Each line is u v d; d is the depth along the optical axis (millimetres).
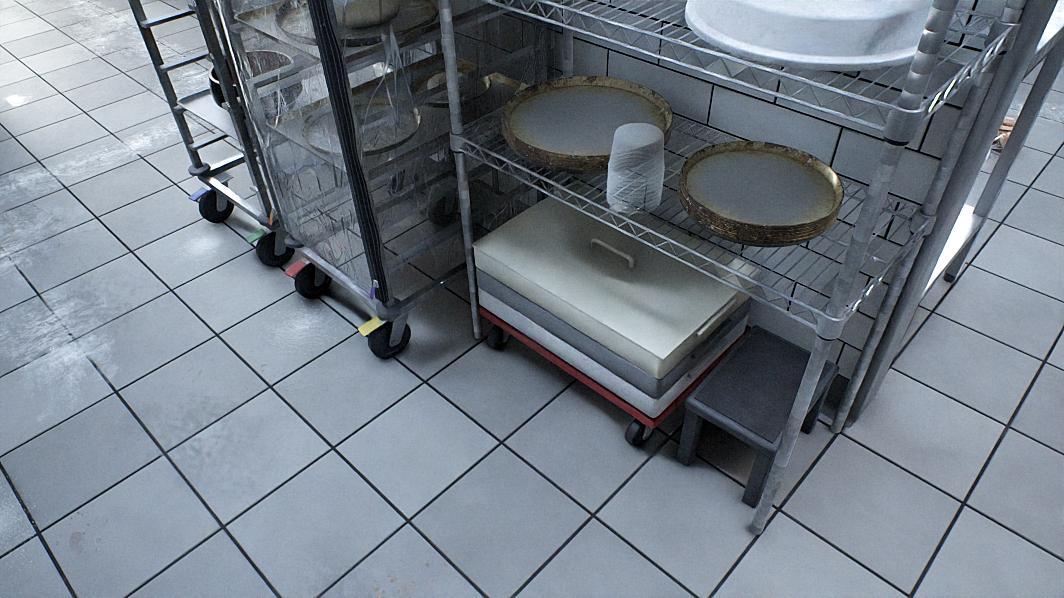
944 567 1500
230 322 2129
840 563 1513
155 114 3167
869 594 1461
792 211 1283
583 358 1706
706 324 1576
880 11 969
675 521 1597
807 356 1648
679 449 1687
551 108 1624
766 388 1579
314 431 1816
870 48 975
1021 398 1837
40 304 2214
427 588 1495
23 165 2859
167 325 2126
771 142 1553
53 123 3131
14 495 1693
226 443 1792
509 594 1480
